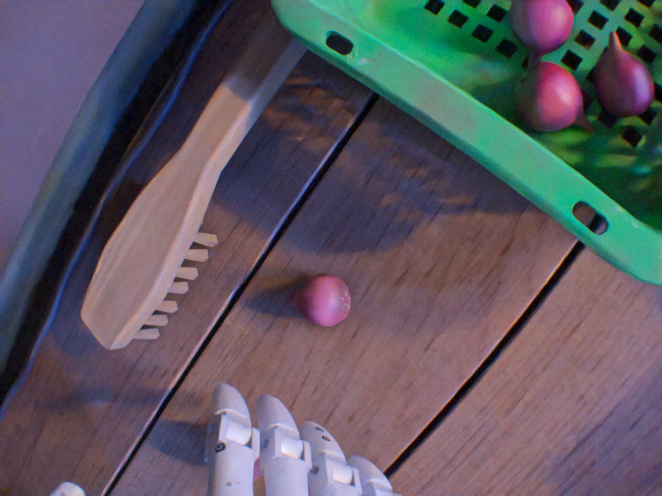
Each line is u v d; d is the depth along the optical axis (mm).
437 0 235
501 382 222
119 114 346
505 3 213
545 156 162
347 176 251
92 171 360
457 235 231
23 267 357
